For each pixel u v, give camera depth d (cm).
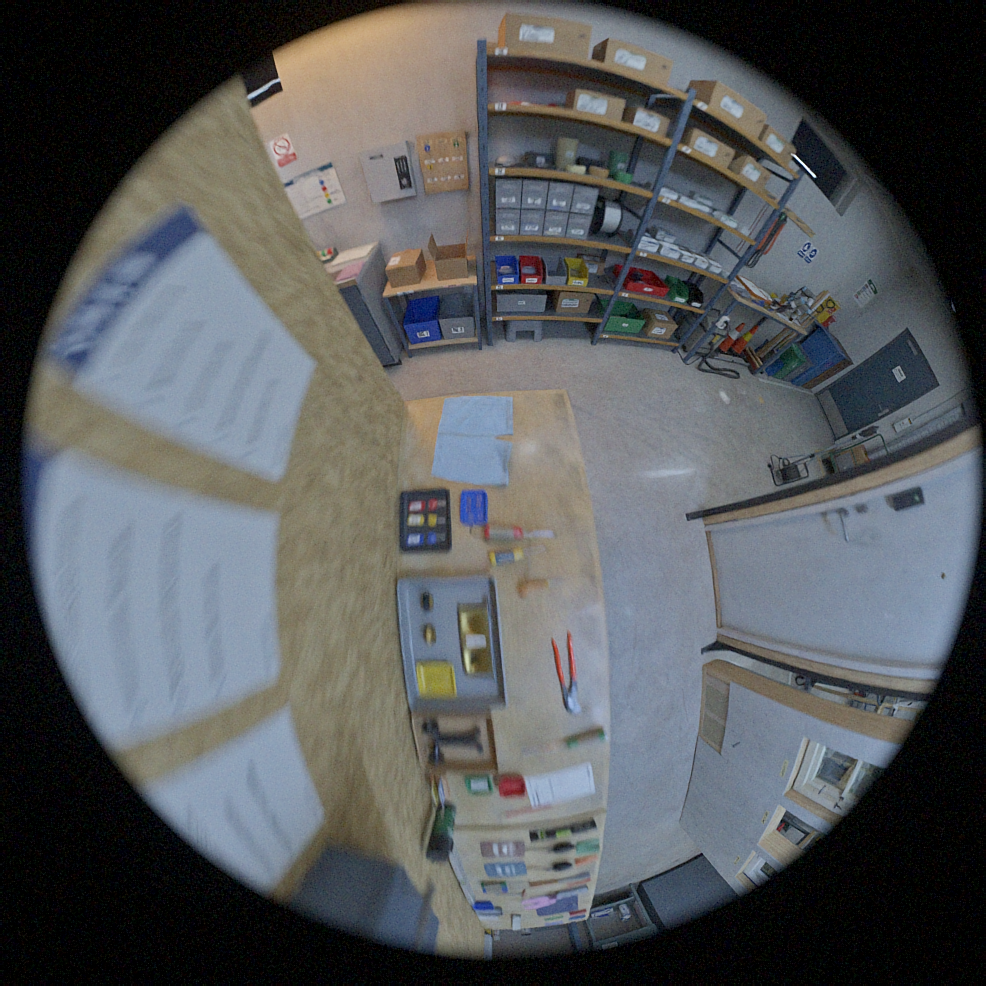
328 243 108.9
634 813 71.1
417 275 125.2
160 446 8.8
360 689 30.9
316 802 10.1
